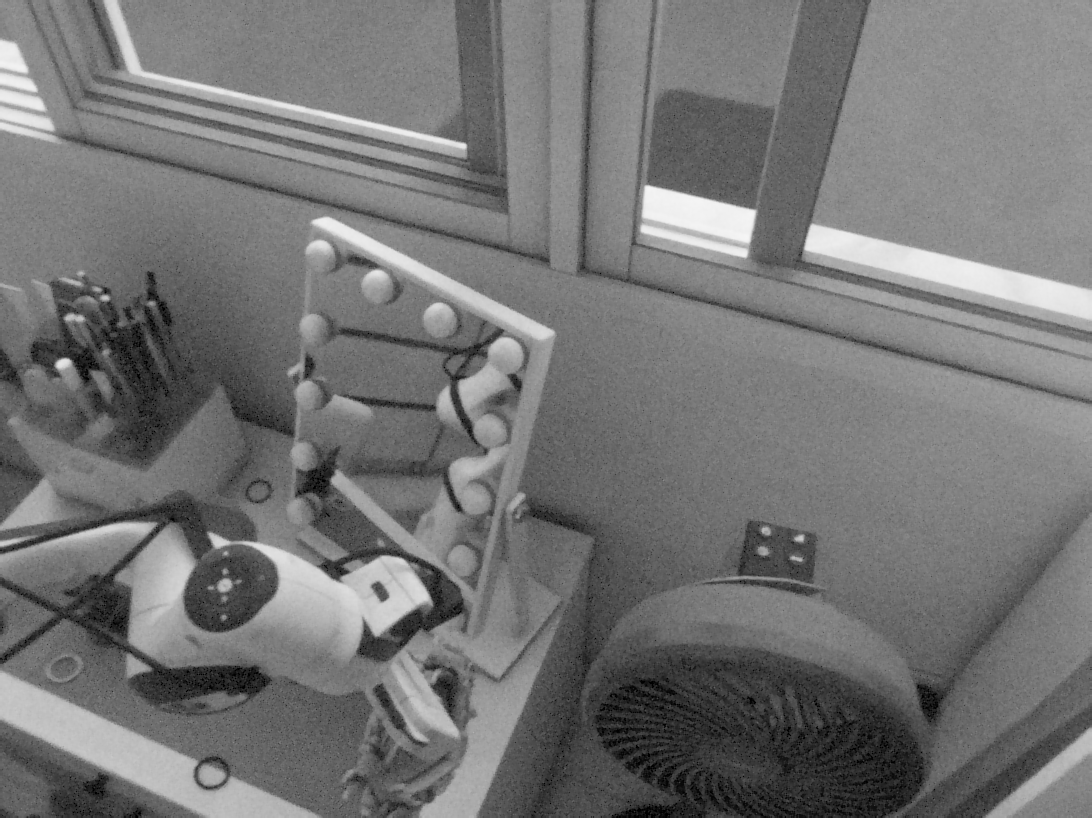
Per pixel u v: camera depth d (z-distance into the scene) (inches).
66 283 46.50
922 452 39.34
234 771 43.40
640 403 44.02
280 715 45.16
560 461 50.01
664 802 62.96
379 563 31.65
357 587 31.10
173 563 28.72
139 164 44.93
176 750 44.04
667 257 37.57
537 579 50.24
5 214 53.17
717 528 49.02
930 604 46.82
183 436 48.73
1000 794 53.10
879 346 36.74
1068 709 41.75
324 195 42.58
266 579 26.10
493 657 46.71
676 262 37.58
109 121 44.50
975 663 45.90
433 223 41.23
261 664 27.23
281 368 53.89
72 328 44.56
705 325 38.55
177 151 44.22
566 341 42.81
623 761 29.98
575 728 66.38
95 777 49.02
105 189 47.75
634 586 56.72
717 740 26.98
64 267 54.94
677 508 49.07
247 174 43.52
